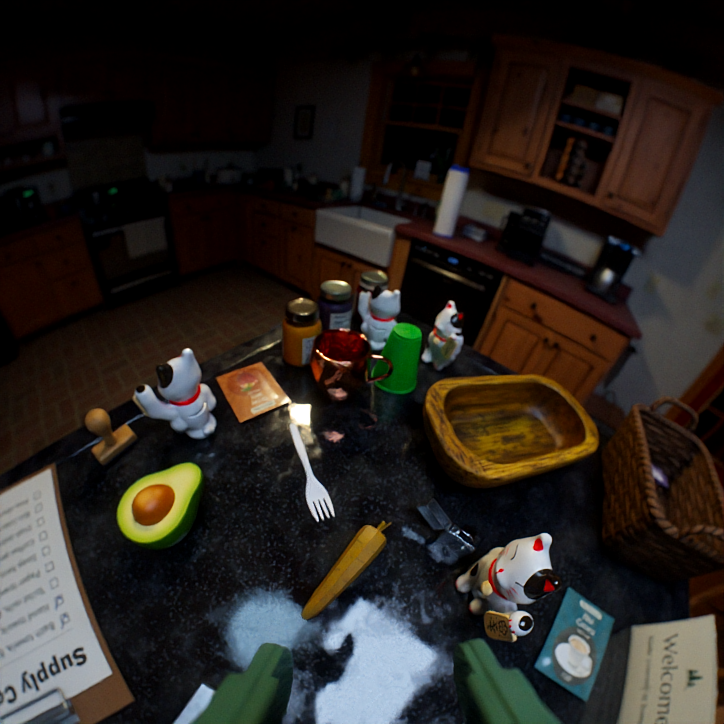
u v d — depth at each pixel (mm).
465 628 220
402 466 378
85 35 959
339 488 340
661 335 1359
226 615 206
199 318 2167
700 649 107
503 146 1293
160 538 213
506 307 1492
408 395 489
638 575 249
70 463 278
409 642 209
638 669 146
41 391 1293
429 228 1746
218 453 349
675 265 1152
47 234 1363
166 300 2325
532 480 377
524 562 186
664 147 777
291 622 213
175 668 154
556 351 1384
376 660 193
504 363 1624
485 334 1647
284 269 2547
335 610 229
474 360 601
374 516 317
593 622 206
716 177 779
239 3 1294
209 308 2303
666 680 111
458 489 358
